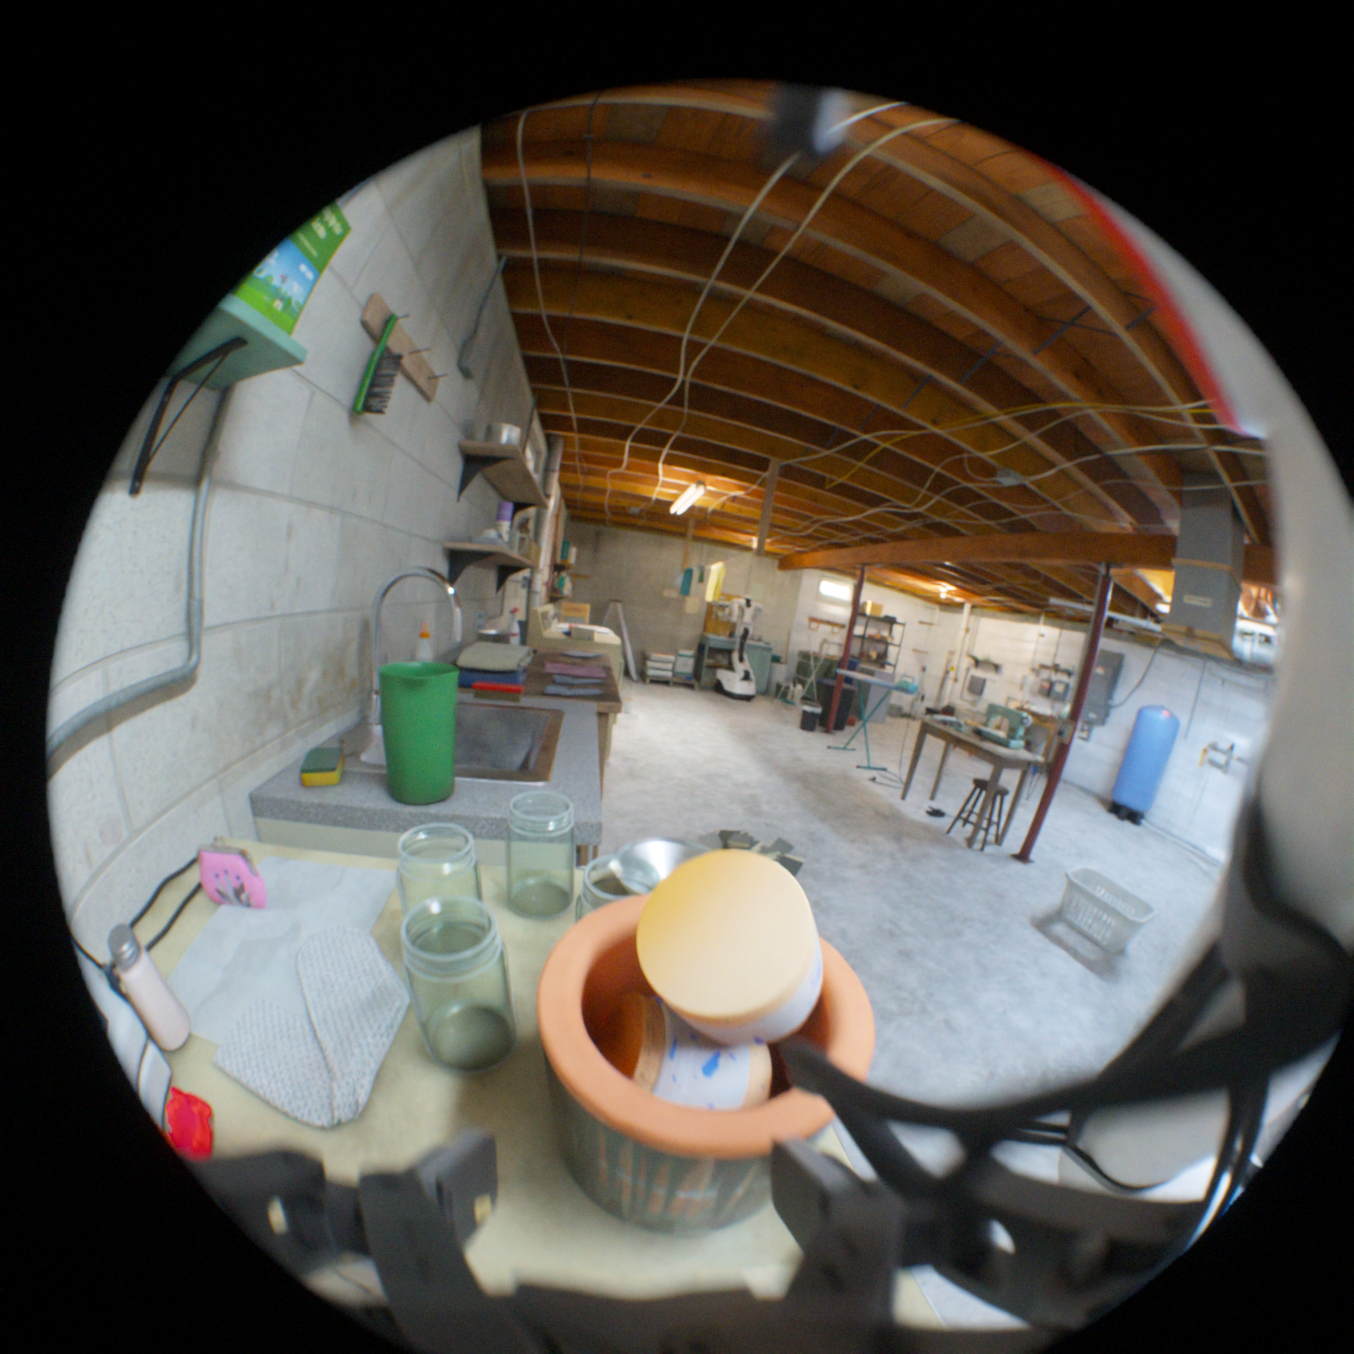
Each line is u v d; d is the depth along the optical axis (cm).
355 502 69.0
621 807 274.7
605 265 114.8
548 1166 22.1
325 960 31.0
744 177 61.0
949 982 163.9
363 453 65.7
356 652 84.0
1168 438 120.5
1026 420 148.9
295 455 44.7
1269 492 95.2
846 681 768.7
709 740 450.6
